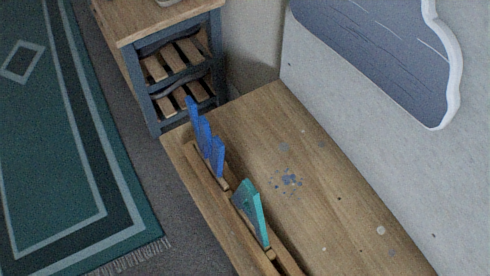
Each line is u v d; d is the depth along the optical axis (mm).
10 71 1440
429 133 470
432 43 362
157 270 990
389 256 606
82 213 1077
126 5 910
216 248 1025
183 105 1206
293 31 678
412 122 495
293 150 729
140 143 1219
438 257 559
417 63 400
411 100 440
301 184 688
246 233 607
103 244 1023
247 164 714
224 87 1221
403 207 606
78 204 1093
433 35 355
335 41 531
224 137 748
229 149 733
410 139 515
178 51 1452
